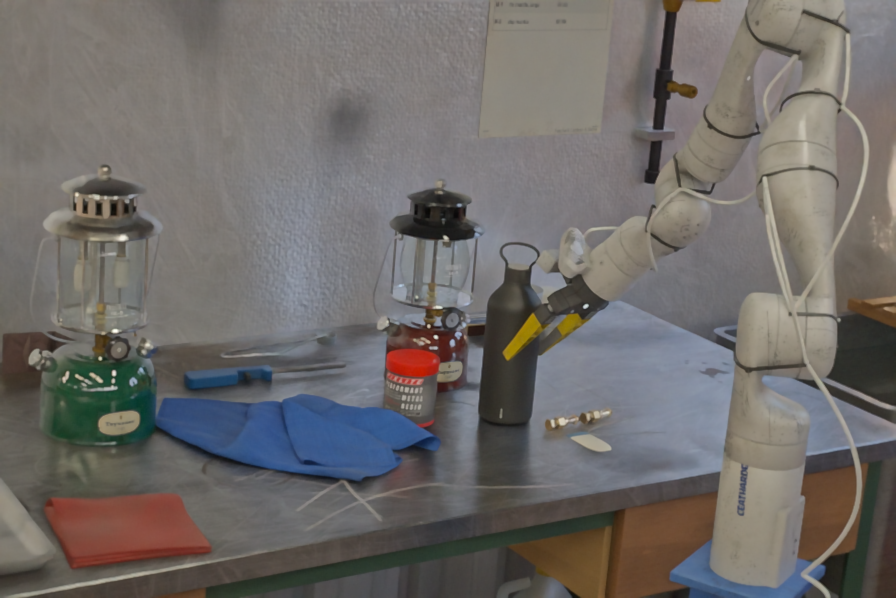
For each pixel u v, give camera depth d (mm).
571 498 2317
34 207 2606
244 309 2847
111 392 2336
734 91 2189
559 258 2406
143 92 2648
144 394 2371
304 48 2774
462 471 2370
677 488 2418
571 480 2370
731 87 2190
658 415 2650
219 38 2691
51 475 2245
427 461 2395
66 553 2026
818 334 1936
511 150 3045
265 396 2592
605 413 2608
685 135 3248
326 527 2158
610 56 3104
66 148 2607
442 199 2610
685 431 2592
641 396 2729
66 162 2613
